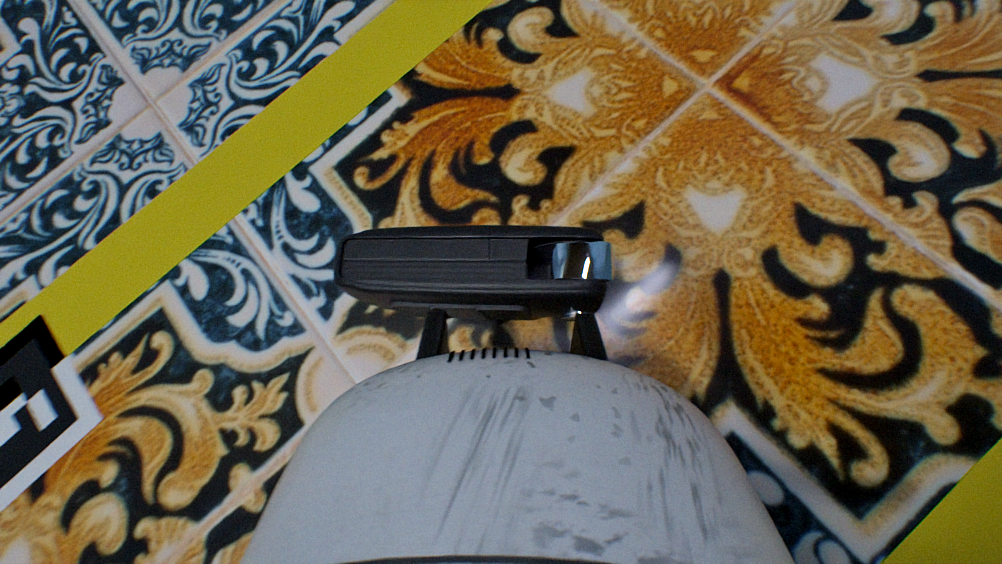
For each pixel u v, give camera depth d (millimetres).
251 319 147
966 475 110
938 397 115
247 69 175
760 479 116
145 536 133
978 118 132
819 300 125
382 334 140
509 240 104
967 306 119
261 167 162
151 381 146
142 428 142
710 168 139
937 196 128
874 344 120
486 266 104
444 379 56
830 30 145
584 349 82
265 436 136
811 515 112
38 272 163
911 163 131
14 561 137
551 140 149
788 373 121
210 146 167
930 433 113
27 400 150
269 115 167
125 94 180
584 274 99
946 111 133
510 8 165
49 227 168
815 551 110
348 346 140
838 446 115
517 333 134
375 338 139
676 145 142
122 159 172
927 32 141
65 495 140
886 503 111
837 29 145
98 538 135
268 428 137
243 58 176
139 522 135
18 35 198
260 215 157
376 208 151
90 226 165
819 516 112
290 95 168
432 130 156
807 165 135
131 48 186
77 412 147
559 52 157
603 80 152
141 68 182
